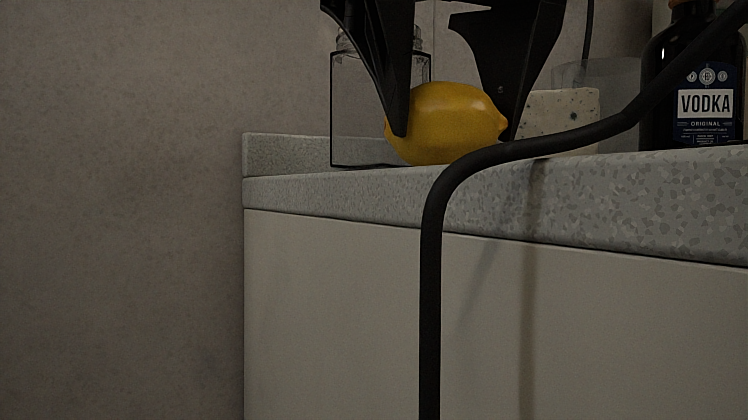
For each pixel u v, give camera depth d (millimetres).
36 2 430
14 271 429
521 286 188
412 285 249
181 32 479
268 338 440
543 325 180
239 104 504
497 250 199
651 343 146
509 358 194
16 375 432
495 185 198
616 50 734
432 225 168
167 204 478
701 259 135
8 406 430
